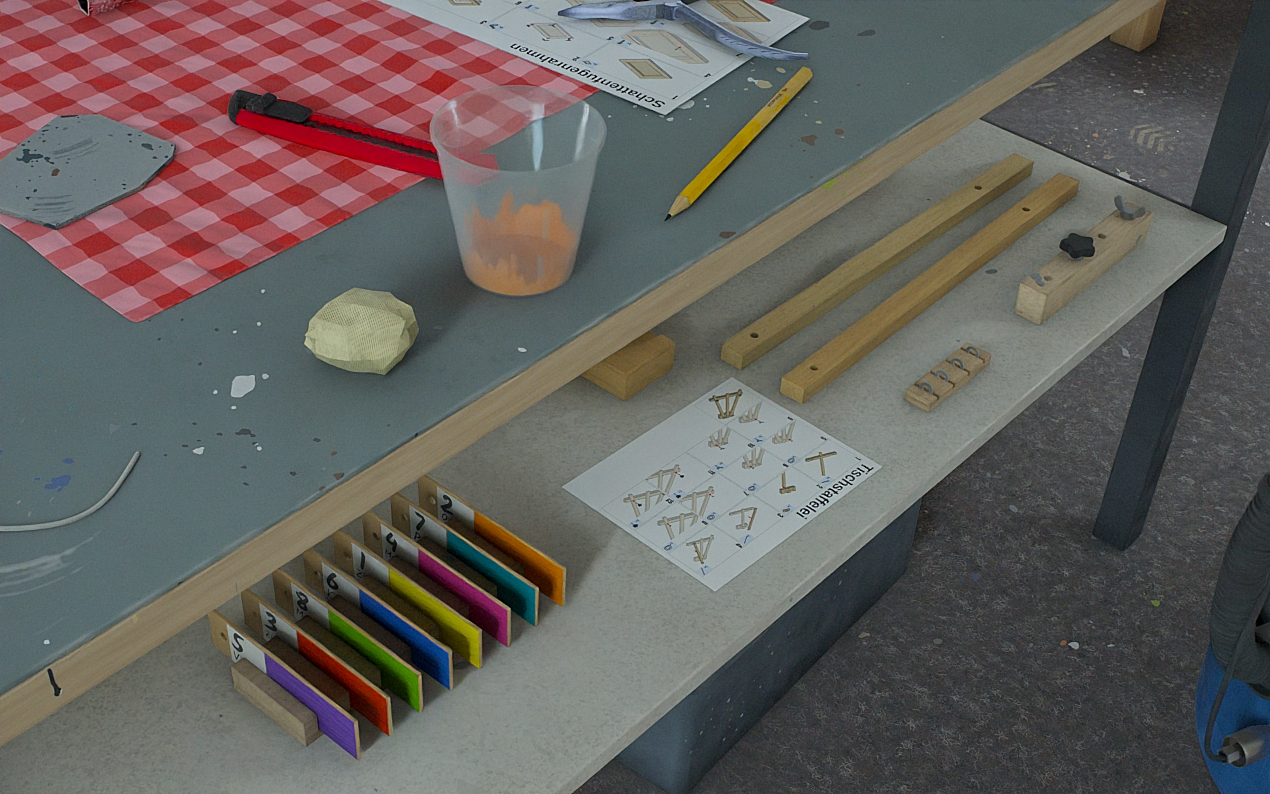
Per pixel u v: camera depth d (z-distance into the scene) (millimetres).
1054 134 2536
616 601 1181
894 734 1651
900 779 1610
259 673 1087
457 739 1083
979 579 1818
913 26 1023
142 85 925
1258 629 1309
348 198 851
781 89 942
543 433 1312
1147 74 2691
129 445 705
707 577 1202
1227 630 1234
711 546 1226
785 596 1193
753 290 1468
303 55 958
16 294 780
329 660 1079
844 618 1717
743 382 1371
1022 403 1379
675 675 1132
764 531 1240
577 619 1166
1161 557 1857
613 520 1241
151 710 1089
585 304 795
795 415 1342
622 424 1325
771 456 1304
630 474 1280
